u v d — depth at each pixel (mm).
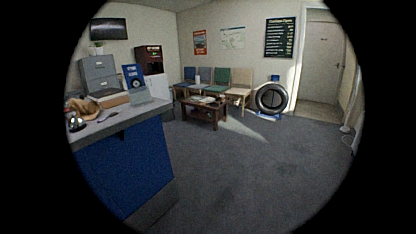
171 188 1007
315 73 3135
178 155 1647
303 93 3449
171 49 3520
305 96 3442
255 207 1010
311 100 3383
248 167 1435
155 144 822
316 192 1055
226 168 1435
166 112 2429
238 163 1498
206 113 2501
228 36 2809
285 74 2437
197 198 1111
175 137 2023
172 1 2582
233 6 2531
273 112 2529
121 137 633
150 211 851
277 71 2501
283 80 2492
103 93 864
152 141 799
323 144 1700
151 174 827
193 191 1178
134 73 667
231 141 1894
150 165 812
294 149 1663
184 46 3577
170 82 3706
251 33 2532
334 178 1152
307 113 2674
